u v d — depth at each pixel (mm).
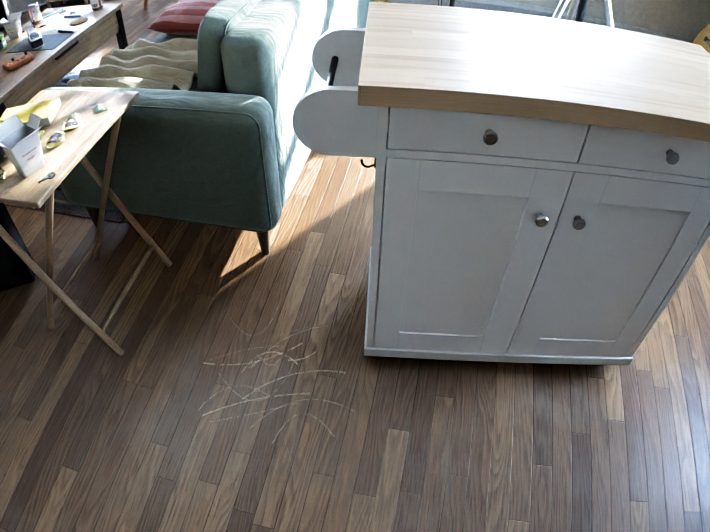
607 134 927
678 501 1231
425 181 1044
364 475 1317
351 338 1613
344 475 1316
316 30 1762
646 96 896
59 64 2185
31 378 1467
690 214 1046
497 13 1138
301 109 990
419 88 865
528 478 1307
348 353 1576
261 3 1529
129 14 3548
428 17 1096
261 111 1408
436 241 1169
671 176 980
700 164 949
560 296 1277
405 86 867
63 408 1406
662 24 3020
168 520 1209
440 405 1460
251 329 1629
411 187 1058
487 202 1078
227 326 1634
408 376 1524
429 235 1157
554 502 1257
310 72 1790
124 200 1713
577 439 1380
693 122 851
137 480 1277
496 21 1100
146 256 1690
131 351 1557
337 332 1628
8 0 3516
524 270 1211
